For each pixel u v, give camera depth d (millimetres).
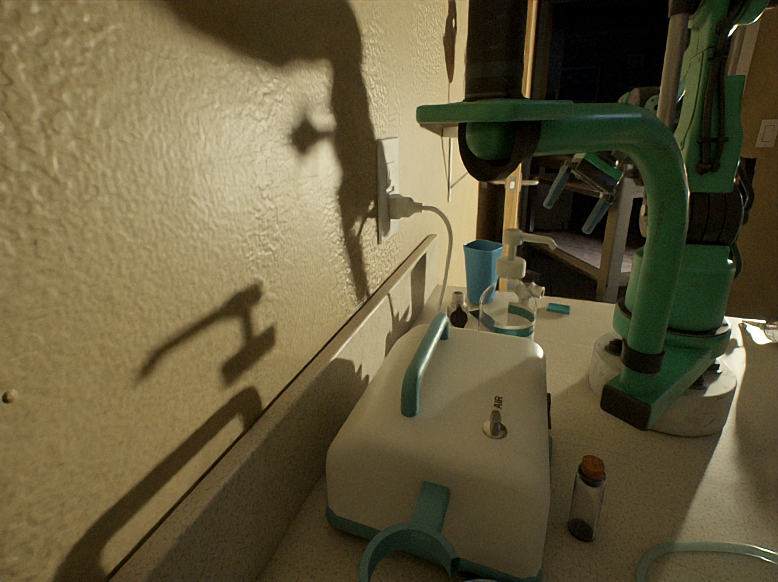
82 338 185
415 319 696
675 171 275
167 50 213
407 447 281
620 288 3255
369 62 463
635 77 6698
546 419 320
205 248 251
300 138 341
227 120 259
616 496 364
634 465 396
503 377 348
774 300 2130
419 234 747
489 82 190
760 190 2014
